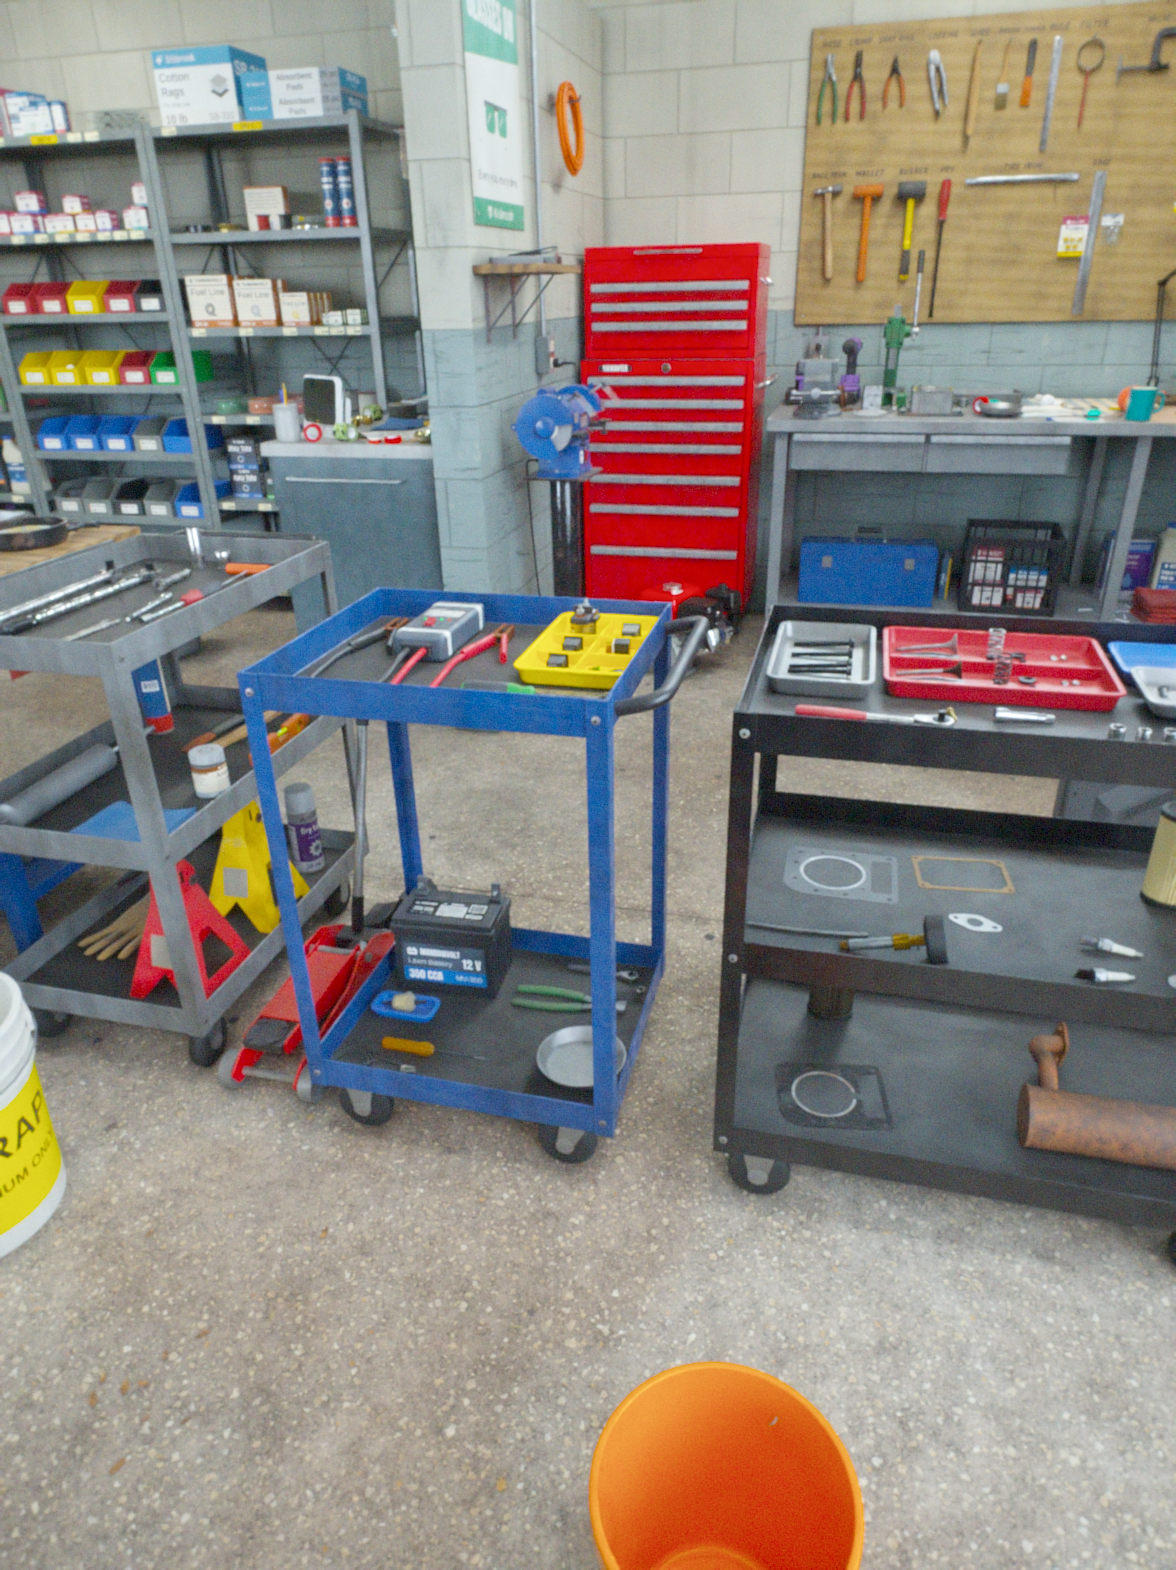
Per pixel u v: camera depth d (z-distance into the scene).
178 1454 1.288
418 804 2.901
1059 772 1.176
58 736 3.404
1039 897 1.562
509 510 3.250
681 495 3.887
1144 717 1.329
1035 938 1.466
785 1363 1.380
